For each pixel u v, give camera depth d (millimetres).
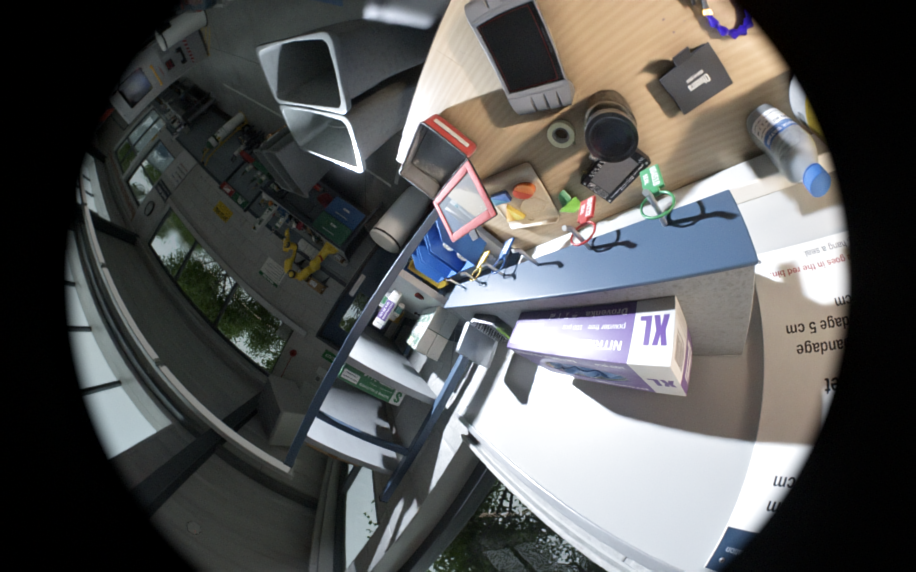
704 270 83
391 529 388
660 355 113
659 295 136
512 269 355
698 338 137
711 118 120
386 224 1837
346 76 386
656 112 184
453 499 447
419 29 443
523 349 278
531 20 149
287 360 2273
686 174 223
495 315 429
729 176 146
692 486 69
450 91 346
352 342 561
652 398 187
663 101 162
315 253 2682
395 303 940
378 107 599
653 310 138
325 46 467
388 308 925
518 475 269
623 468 156
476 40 227
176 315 1398
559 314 255
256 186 2337
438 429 631
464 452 495
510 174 465
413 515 390
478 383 568
